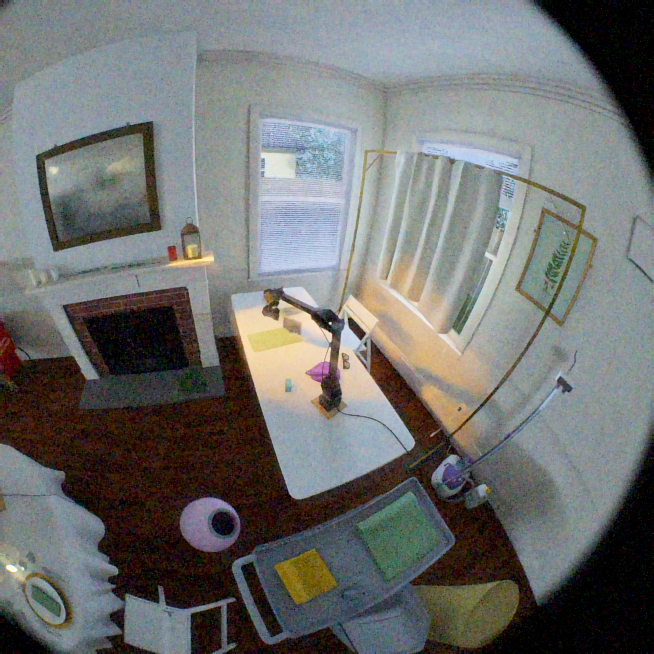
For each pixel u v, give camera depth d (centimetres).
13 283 161.4
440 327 136.7
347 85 153.3
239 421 191.6
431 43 54.9
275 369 150.4
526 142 59.3
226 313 267.9
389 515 61.7
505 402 107.3
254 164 185.1
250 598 34.1
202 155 169.9
